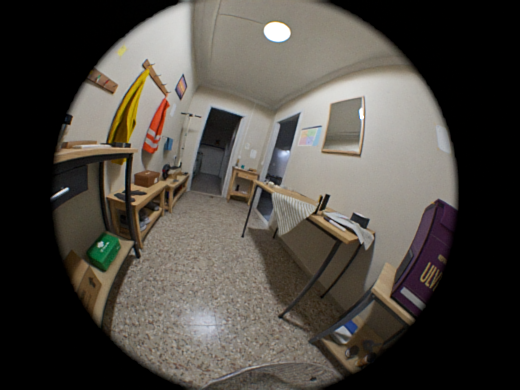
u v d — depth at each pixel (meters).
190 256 0.941
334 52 0.537
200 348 0.239
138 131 0.761
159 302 0.411
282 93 1.930
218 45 0.814
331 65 0.780
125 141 0.506
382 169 0.590
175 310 0.421
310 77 1.208
